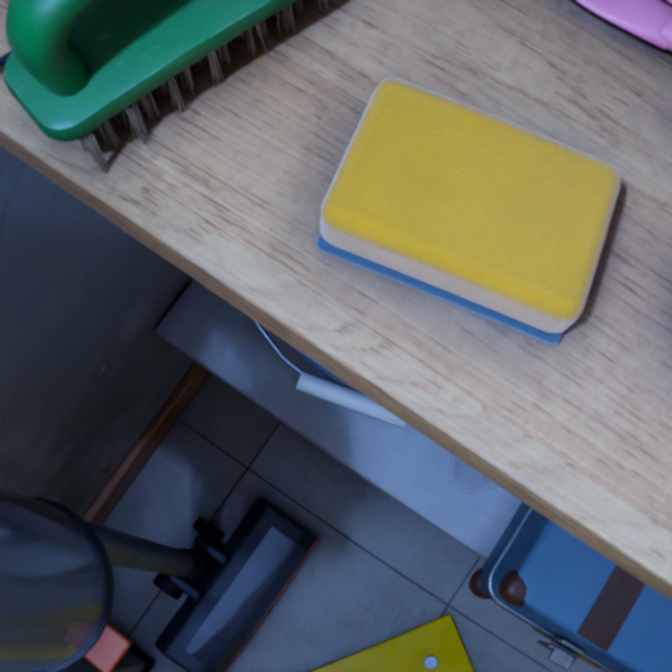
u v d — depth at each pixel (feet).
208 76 1.060
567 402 0.953
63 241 1.888
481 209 0.894
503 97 1.058
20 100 0.927
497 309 0.929
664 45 1.052
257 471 3.662
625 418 0.949
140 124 0.999
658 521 0.917
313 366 2.779
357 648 3.465
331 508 3.624
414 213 0.892
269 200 1.014
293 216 1.009
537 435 0.943
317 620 3.495
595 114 1.055
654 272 0.998
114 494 3.468
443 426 0.946
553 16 1.096
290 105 1.049
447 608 3.513
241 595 3.369
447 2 1.098
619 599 2.062
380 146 0.912
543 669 3.441
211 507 3.617
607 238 1.008
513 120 1.049
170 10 0.952
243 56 1.069
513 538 2.336
